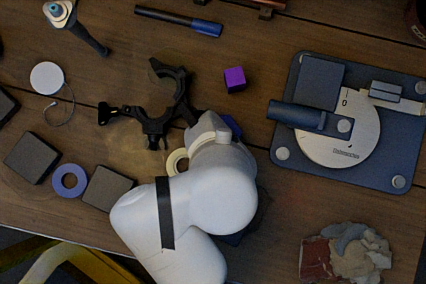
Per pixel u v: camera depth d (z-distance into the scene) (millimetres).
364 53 991
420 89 971
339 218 985
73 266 1721
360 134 943
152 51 996
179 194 665
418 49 990
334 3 993
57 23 716
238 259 986
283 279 984
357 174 976
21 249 1332
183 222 674
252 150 990
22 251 1325
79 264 1739
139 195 677
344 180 976
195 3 991
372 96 944
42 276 1739
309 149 944
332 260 952
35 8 1001
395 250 983
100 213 991
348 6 993
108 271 1737
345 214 985
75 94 996
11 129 997
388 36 991
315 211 986
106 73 996
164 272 680
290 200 987
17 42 1000
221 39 995
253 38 994
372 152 977
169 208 662
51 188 993
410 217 983
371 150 943
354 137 943
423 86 971
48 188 993
